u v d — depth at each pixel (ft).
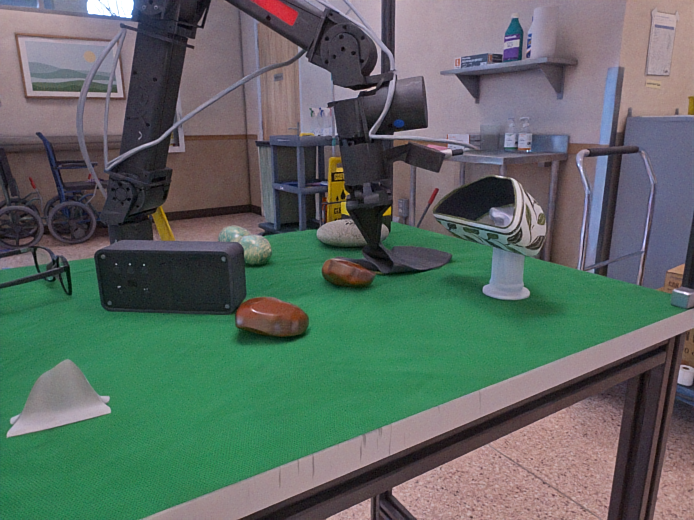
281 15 1.967
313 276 2.172
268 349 1.470
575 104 8.225
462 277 2.136
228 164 19.669
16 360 1.417
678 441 5.569
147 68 2.140
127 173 2.273
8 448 1.028
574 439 5.623
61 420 1.109
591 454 5.367
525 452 5.411
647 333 1.623
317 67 14.707
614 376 1.637
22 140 15.747
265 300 1.564
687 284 1.792
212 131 19.064
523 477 5.030
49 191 16.536
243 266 1.819
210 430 1.082
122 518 0.841
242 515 0.946
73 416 1.121
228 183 19.829
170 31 2.071
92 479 0.935
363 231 2.191
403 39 11.445
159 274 1.732
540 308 1.771
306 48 1.980
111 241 2.393
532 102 8.890
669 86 8.485
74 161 16.379
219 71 18.741
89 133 16.826
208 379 1.300
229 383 1.278
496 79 9.462
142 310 1.768
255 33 17.843
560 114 8.474
